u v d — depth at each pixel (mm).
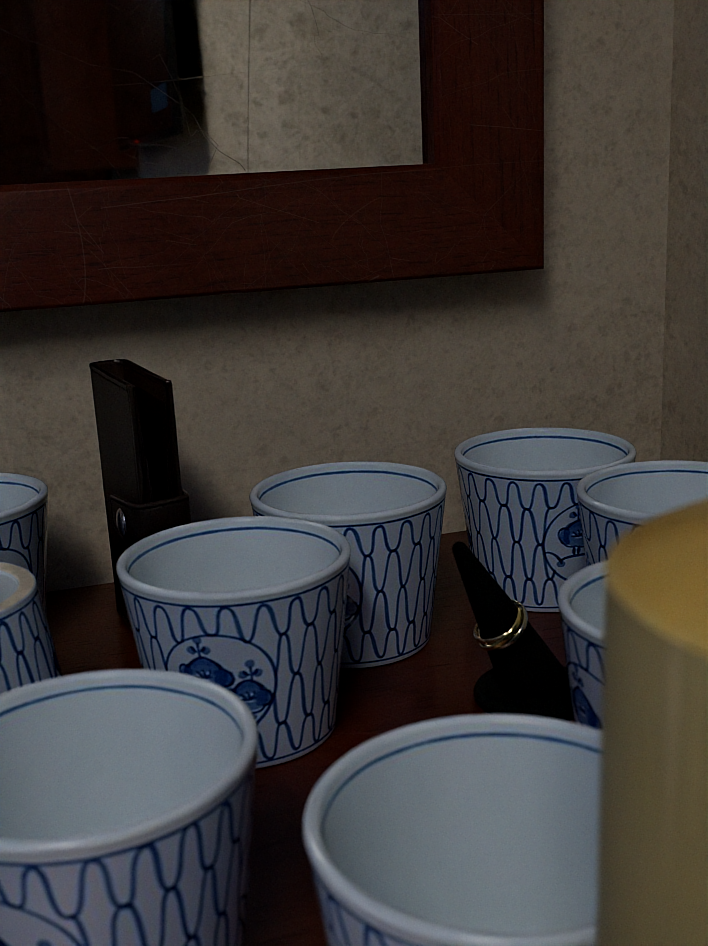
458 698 417
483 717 263
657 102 594
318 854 213
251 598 349
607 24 575
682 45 581
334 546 400
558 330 611
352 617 436
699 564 132
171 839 231
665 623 125
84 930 230
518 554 484
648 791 132
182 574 417
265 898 308
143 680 296
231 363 561
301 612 359
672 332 623
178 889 237
